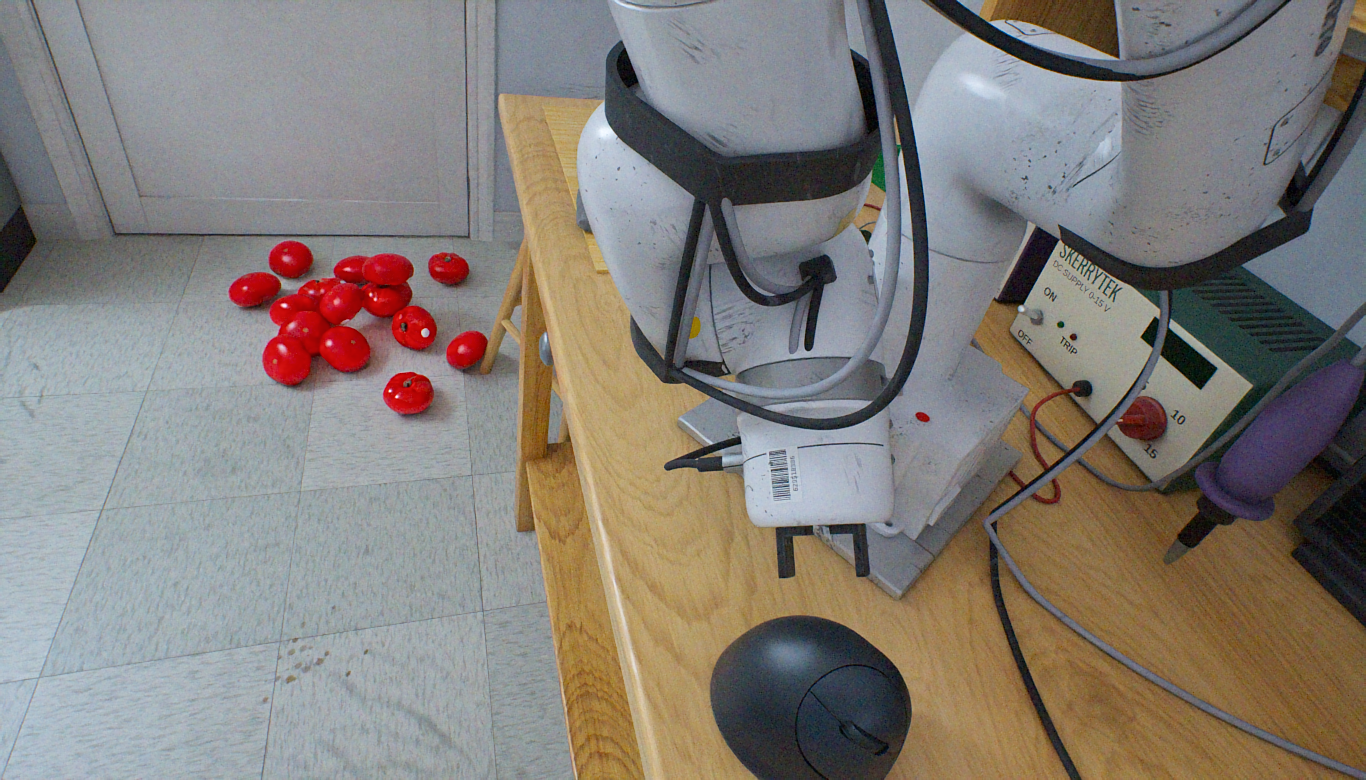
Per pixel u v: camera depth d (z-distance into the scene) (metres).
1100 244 0.323
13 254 1.684
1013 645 0.427
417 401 1.524
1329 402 0.371
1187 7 0.192
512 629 1.238
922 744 0.377
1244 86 0.216
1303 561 0.523
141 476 1.339
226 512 1.313
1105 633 0.451
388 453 1.477
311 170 1.892
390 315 1.772
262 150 1.828
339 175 1.919
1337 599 0.505
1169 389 0.542
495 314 1.880
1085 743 0.393
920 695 0.398
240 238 1.938
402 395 1.518
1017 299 0.740
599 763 0.911
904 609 0.438
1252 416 0.457
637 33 0.242
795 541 0.463
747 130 0.259
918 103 0.390
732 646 0.377
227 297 1.752
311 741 1.055
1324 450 0.637
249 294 1.689
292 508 1.343
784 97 0.251
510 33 1.802
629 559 0.432
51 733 1.008
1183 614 0.473
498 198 2.072
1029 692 0.407
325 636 1.174
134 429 1.415
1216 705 0.425
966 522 0.502
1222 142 0.236
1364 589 0.499
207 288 1.764
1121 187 0.280
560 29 1.828
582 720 0.947
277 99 1.763
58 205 1.767
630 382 0.552
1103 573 0.488
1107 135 0.311
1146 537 0.521
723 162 0.260
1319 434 0.378
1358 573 0.502
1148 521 0.534
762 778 0.343
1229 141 0.236
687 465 0.398
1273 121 0.235
